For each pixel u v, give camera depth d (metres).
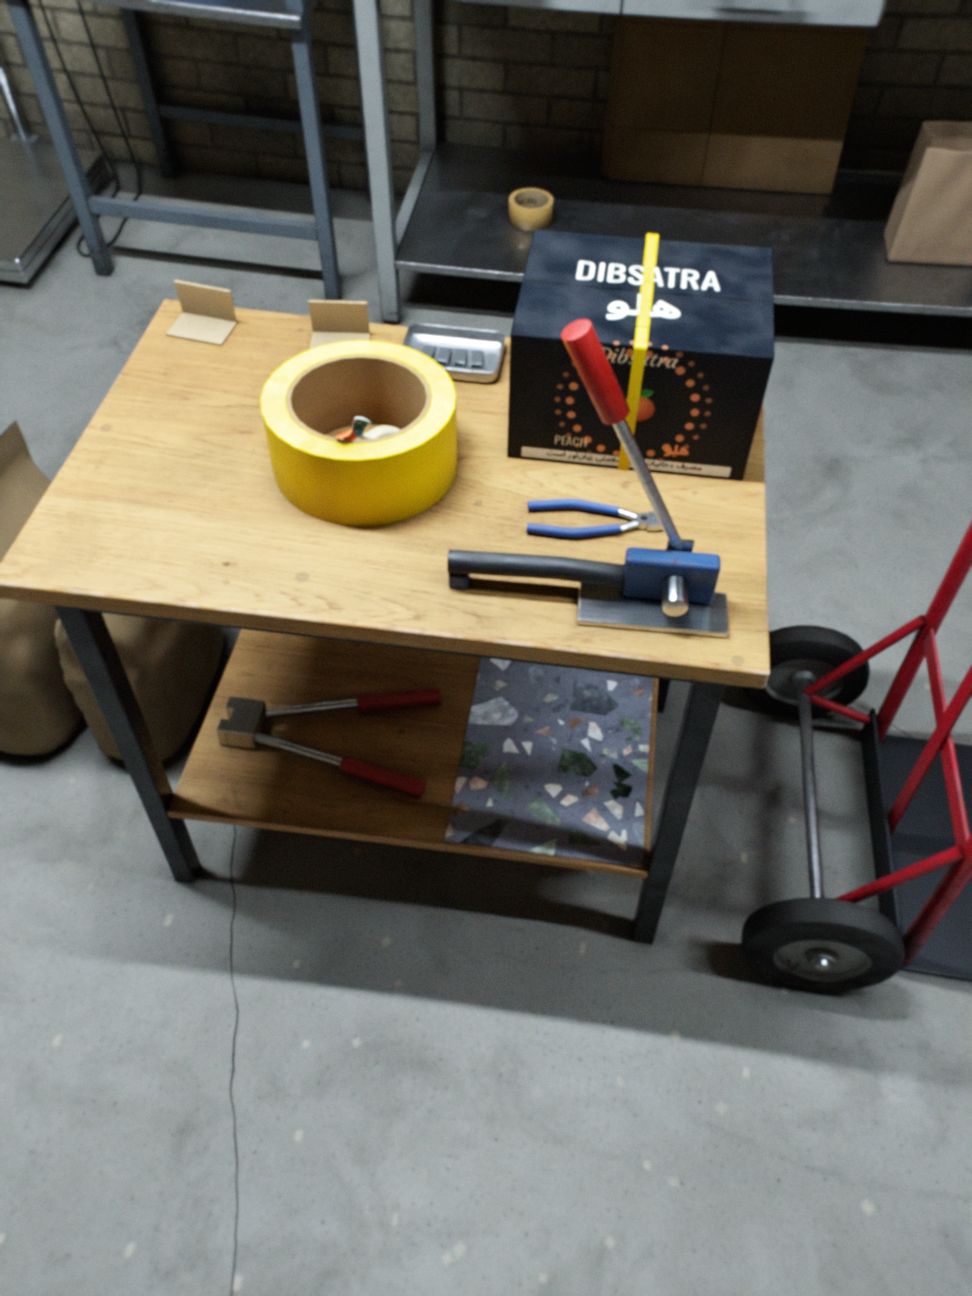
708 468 1.180
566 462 1.200
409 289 2.612
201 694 1.749
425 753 1.496
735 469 1.176
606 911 1.565
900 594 1.989
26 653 1.559
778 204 2.577
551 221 2.504
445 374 1.155
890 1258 1.304
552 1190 1.333
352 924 1.544
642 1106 1.396
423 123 2.685
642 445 1.168
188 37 2.688
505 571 1.044
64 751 1.727
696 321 1.104
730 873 1.610
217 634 1.797
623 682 1.582
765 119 2.537
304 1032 1.446
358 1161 1.349
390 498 1.108
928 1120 1.400
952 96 2.560
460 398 1.274
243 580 1.074
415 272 2.660
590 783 1.466
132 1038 1.440
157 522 1.125
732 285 1.147
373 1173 1.341
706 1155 1.363
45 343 2.424
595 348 0.867
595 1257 1.292
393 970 1.502
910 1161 1.369
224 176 2.924
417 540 1.117
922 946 1.540
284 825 1.419
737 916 1.566
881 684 1.851
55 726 1.678
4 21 2.735
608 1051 1.438
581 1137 1.371
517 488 1.174
